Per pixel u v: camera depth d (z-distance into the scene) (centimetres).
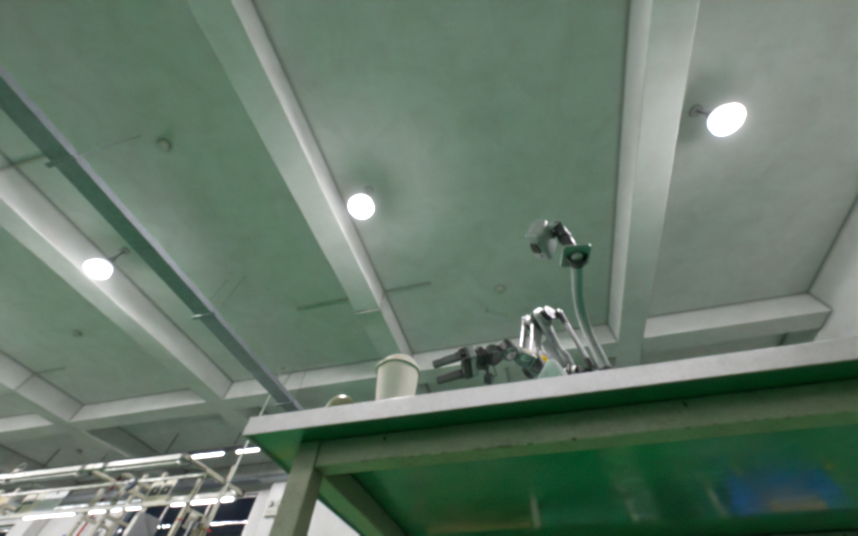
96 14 240.6
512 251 355.0
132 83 266.7
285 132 257.8
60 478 351.4
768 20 235.3
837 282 345.8
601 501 66.9
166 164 305.8
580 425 45.7
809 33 239.2
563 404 46.8
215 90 268.6
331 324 426.6
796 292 380.7
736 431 42.4
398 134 286.1
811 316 362.1
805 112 269.8
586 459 56.4
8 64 260.5
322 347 453.6
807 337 392.3
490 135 285.1
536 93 265.4
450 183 311.3
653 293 385.7
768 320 366.9
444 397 49.0
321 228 308.0
